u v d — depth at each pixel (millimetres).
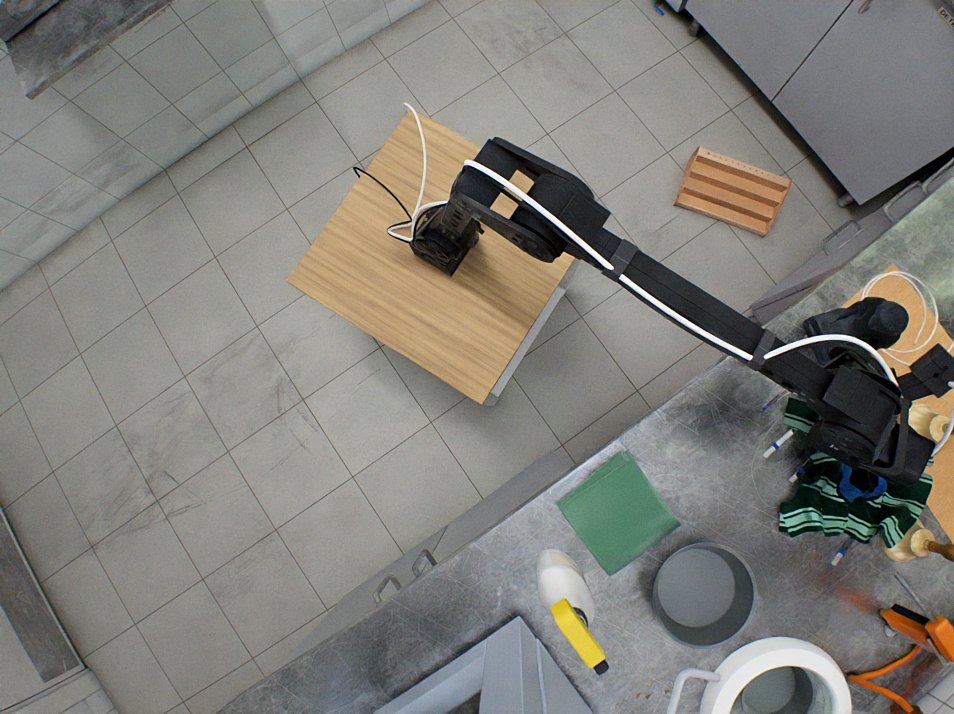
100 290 1867
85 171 1708
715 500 857
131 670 1630
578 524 843
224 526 1717
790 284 1467
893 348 894
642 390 1778
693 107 1958
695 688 805
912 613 715
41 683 1414
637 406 1769
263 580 1685
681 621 823
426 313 1088
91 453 1763
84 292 1867
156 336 1834
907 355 892
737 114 1951
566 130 1947
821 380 555
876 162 1564
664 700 802
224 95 1835
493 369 1066
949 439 864
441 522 1713
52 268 1886
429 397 1784
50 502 1733
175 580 1686
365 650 823
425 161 1141
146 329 1839
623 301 1832
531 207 565
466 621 830
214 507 1728
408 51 2016
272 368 1809
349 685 813
